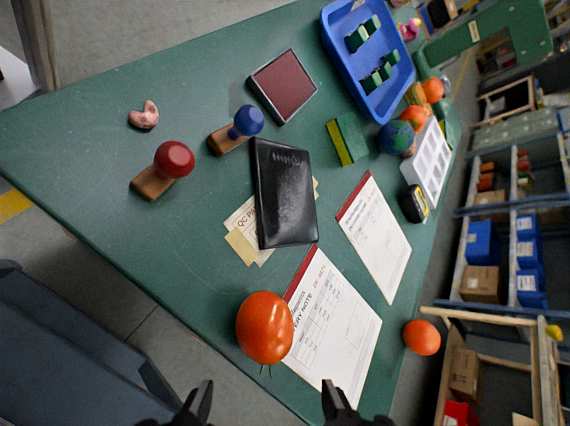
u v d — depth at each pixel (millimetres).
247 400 1043
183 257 245
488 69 699
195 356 942
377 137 508
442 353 2243
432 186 617
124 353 713
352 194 436
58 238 751
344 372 357
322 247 371
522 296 1947
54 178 193
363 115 505
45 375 351
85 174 206
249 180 307
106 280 808
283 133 356
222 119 296
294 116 376
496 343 2160
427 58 746
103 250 206
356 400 364
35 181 186
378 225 474
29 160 186
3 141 179
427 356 2062
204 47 296
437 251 2518
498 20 623
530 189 3135
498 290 2152
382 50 605
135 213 224
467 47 684
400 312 480
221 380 989
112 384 395
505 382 1942
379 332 428
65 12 848
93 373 383
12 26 758
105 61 902
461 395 1765
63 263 749
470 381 1725
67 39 840
